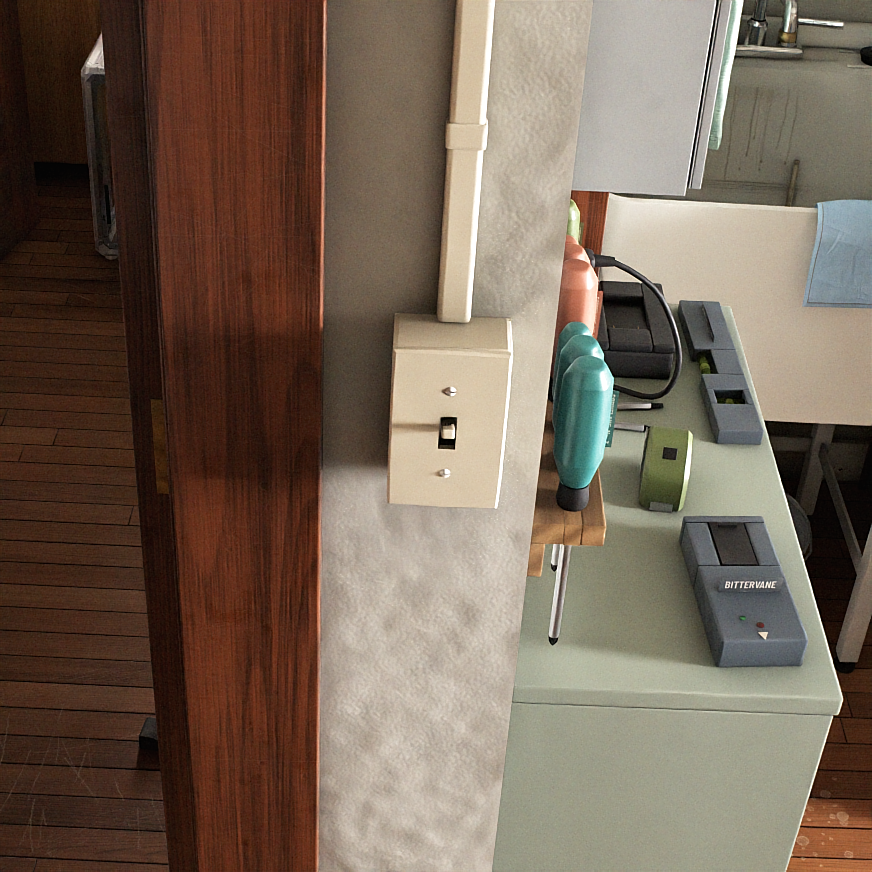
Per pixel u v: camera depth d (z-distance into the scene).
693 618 1.185
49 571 2.606
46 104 3.661
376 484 0.980
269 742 1.096
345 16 0.797
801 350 2.089
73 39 3.564
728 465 1.352
